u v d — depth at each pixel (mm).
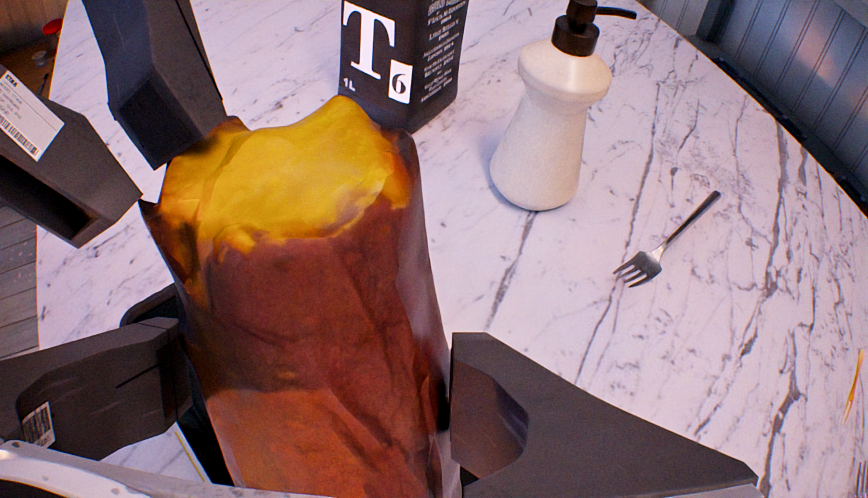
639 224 456
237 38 578
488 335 139
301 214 106
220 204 107
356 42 447
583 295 404
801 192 517
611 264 426
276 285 102
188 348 130
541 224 444
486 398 112
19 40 1460
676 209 474
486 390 112
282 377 110
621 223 455
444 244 421
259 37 582
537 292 402
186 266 115
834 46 882
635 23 702
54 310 342
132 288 365
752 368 374
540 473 72
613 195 475
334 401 112
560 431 85
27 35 1467
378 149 118
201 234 105
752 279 431
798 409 352
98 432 106
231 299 104
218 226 104
